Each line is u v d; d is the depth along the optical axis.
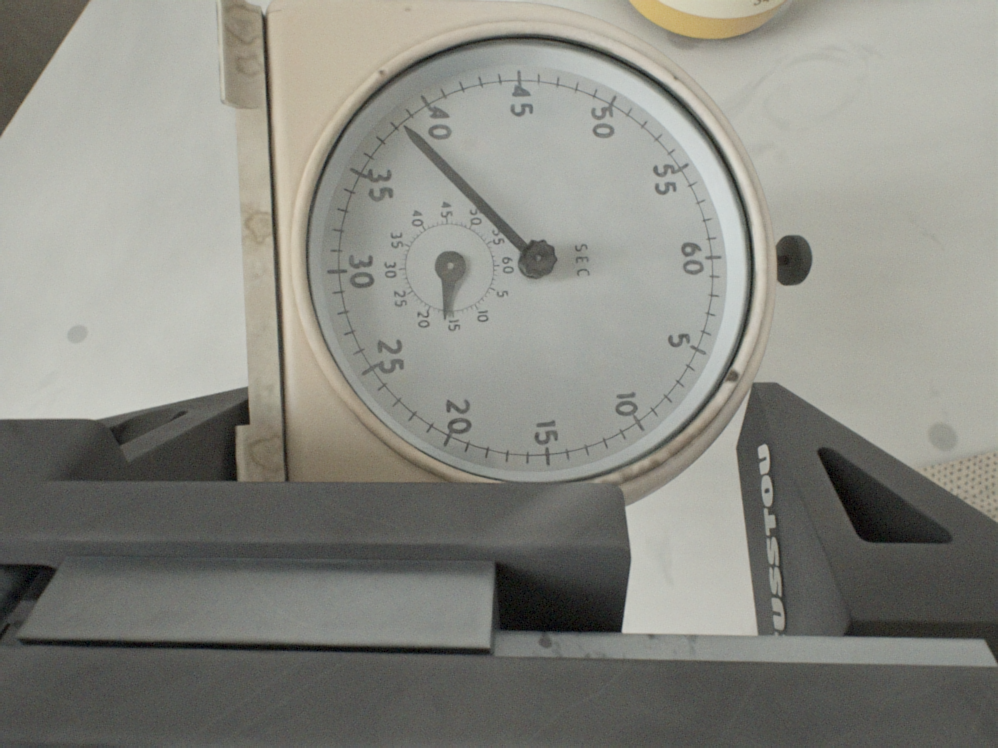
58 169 0.230
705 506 0.198
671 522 0.196
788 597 0.097
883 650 0.057
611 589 0.061
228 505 0.062
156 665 0.050
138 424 0.098
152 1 0.253
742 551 0.194
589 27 0.117
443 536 0.058
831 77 0.247
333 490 0.063
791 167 0.235
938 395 0.210
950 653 0.056
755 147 0.237
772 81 0.246
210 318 0.214
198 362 0.209
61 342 0.210
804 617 0.091
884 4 0.258
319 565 0.060
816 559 0.087
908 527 0.091
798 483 0.094
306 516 0.061
